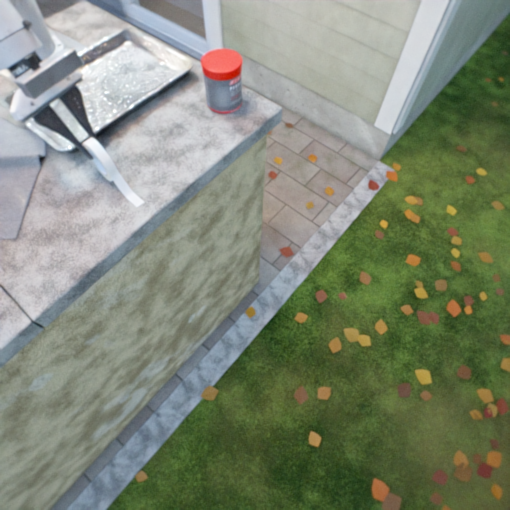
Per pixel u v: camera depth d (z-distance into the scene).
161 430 1.236
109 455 1.194
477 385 1.339
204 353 1.371
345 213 1.691
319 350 1.391
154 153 0.653
